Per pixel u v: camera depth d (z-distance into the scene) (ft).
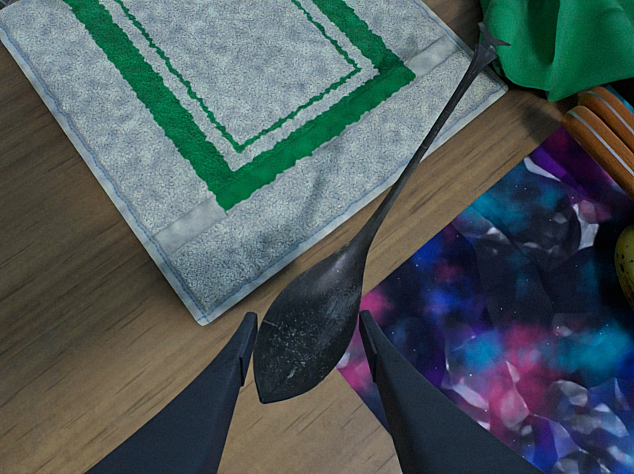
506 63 0.849
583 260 0.825
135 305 0.721
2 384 0.667
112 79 0.818
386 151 0.835
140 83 0.821
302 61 0.873
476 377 0.743
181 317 0.723
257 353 0.490
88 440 0.658
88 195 0.765
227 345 0.440
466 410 0.726
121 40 0.843
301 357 0.524
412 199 0.825
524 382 0.749
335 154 0.822
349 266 0.608
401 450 0.314
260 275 0.744
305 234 0.772
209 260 0.742
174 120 0.807
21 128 0.787
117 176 0.767
